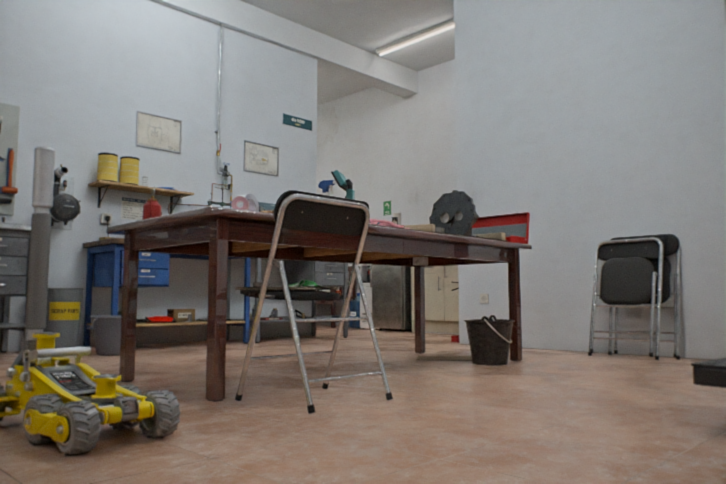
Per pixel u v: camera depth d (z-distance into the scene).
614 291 4.284
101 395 1.704
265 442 1.697
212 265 2.434
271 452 1.586
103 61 5.332
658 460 1.506
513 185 5.130
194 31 5.987
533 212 4.980
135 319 2.986
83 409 1.561
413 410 2.185
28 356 1.871
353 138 9.099
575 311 4.668
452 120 7.805
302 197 2.309
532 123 5.043
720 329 3.963
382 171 8.626
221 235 2.438
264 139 6.489
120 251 4.749
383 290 7.606
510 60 5.235
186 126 5.853
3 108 4.732
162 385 2.822
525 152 5.070
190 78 5.920
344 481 1.333
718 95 4.067
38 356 1.832
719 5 4.101
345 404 2.310
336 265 6.309
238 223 2.514
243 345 5.272
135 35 5.556
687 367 3.558
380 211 8.599
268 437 1.758
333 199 2.423
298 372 3.322
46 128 4.963
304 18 6.719
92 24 5.287
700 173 4.112
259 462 1.489
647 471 1.410
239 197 2.536
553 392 2.606
